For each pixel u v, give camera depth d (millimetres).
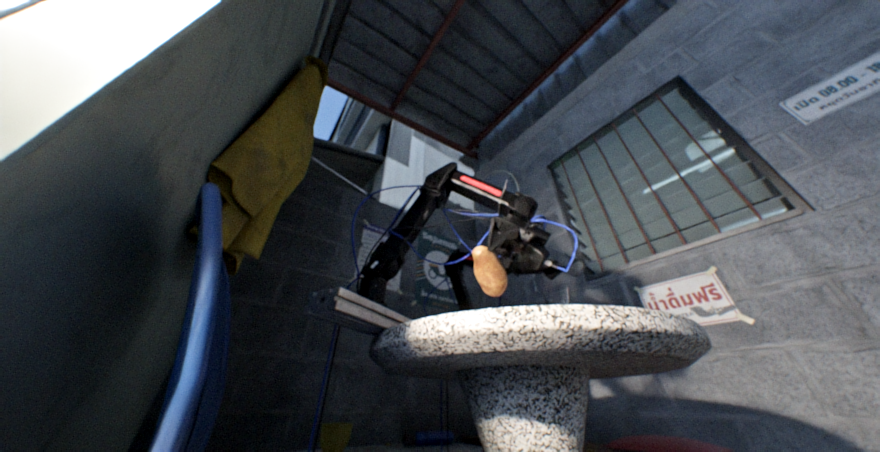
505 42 2218
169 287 565
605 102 1891
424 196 718
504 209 704
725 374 1020
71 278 257
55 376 297
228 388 1019
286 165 731
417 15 1987
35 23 202
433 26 2061
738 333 1028
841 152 976
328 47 1494
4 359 218
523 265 1027
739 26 1374
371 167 3031
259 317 1178
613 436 1230
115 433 613
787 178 1061
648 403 1171
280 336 1192
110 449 626
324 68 1027
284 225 1428
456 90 2553
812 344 891
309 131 901
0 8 193
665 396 1135
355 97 2345
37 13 205
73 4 223
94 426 470
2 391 230
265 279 1259
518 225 535
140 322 483
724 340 1051
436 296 1816
